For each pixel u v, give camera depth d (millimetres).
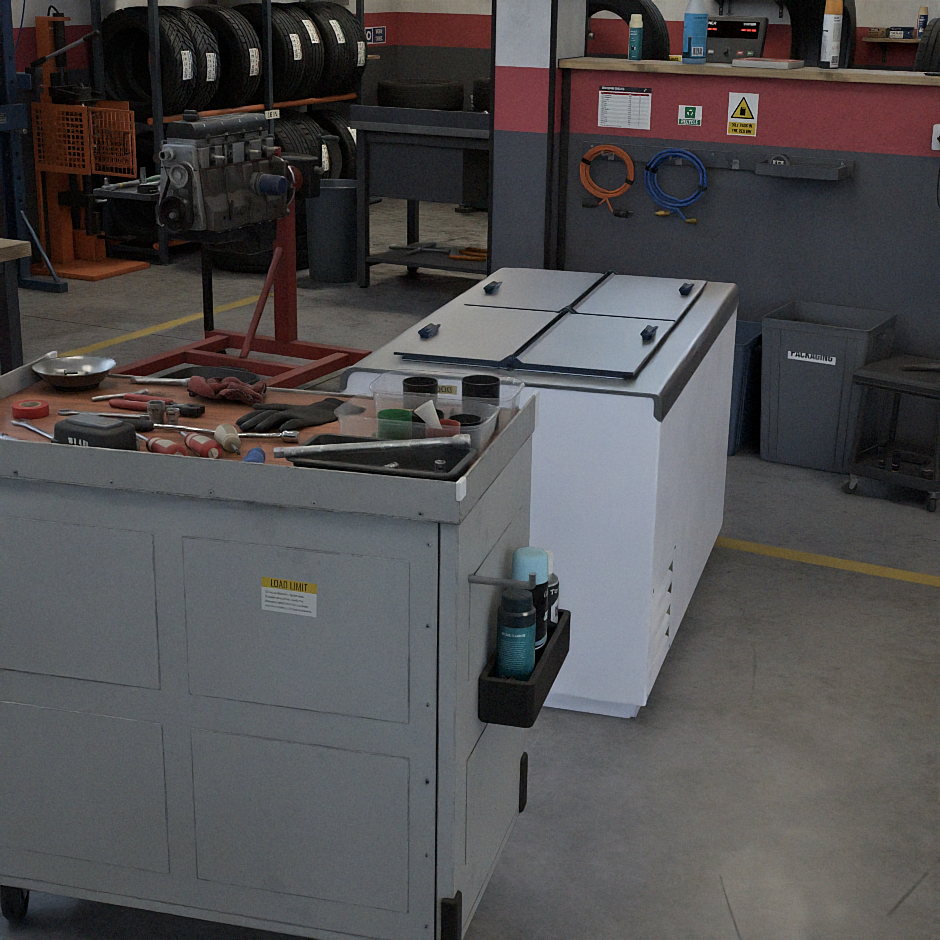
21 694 2608
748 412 5717
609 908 2937
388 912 2550
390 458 2459
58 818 2663
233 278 8622
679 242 5925
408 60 11943
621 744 3553
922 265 5528
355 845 2526
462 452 2423
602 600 3578
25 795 2666
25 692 2605
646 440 3437
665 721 3664
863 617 4265
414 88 11242
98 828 2647
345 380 3600
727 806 3298
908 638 4136
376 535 2355
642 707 3731
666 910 2933
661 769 3445
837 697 3797
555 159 6031
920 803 3322
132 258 9113
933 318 5559
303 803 2527
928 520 5020
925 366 5088
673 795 3339
